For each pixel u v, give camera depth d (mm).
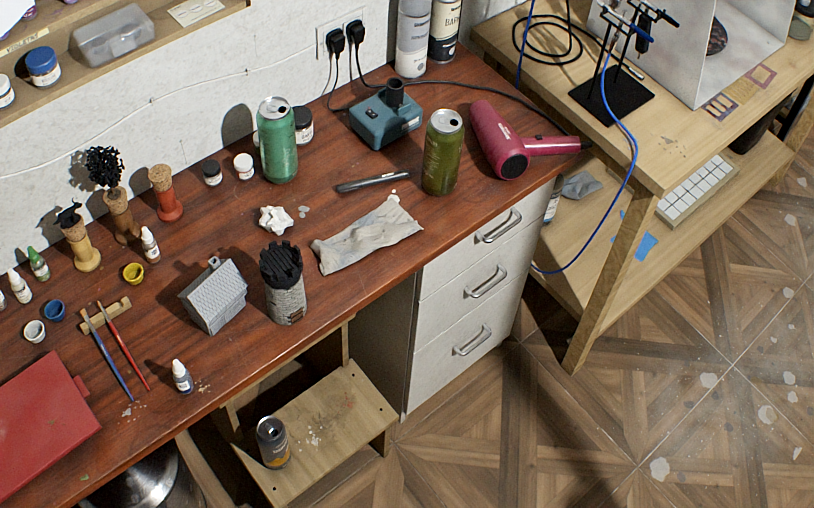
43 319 1125
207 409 1078
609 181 2259
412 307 1508
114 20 1022
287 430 1672
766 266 2354
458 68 1550
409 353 1648
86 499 1379
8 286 1154
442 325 1636
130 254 1212
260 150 1273
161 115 1214
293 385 1981
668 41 1500
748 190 2296
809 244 2429
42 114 1039
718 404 2043
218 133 1339
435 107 1473
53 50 934
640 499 1865
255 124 1393
